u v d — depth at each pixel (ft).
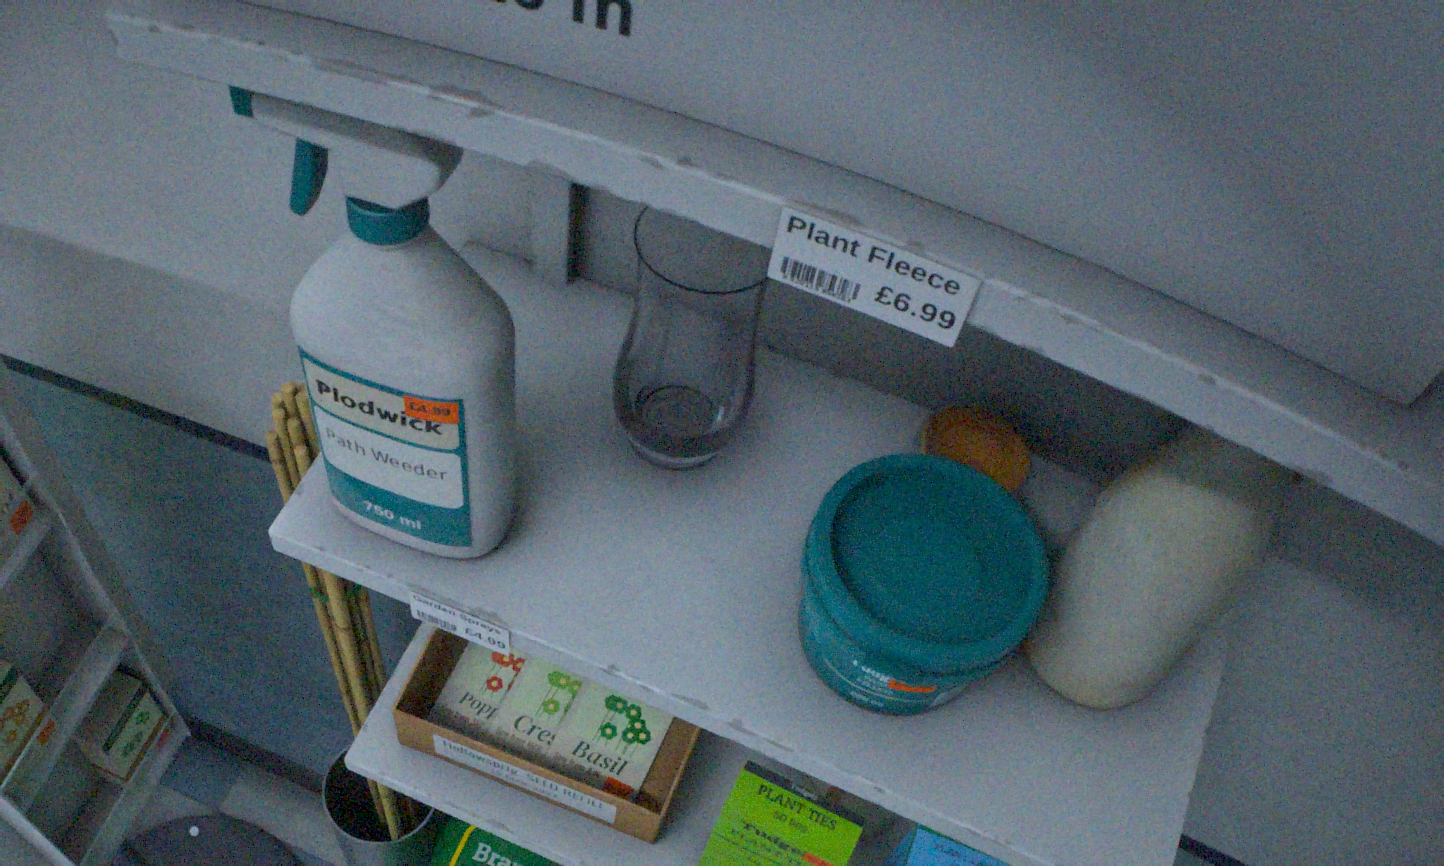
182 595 4.917
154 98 2.359
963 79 0.923
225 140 2.401
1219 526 1.579
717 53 1.007
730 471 2.193
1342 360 0.976
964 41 0.890
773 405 2.243
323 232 2.556
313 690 5.236
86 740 3.703
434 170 1.370
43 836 3.511
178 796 6.662
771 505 2.169
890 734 2.021
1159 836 1.959
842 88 0.985
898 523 1.887
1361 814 2.655
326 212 2.492
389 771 3.143
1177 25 0.790
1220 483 1.539
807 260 1.097
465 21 1.084
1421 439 0.972
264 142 2.363
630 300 2.330
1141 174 0.922
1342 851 2.820
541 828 3.090
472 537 2.052
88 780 3.996
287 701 5.517
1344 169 0.820
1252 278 0.954
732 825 2.673
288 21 1.147
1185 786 1.988
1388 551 1.963
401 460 1.879
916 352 2.138
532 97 1.099
